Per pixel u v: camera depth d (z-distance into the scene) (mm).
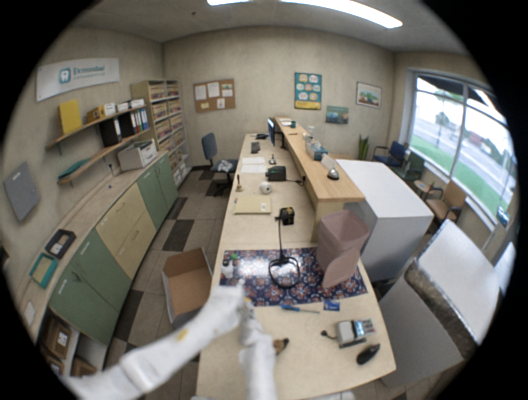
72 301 704
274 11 1608
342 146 3636
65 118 824
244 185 1772
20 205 458
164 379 230
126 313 1312
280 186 1733
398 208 1070
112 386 142
